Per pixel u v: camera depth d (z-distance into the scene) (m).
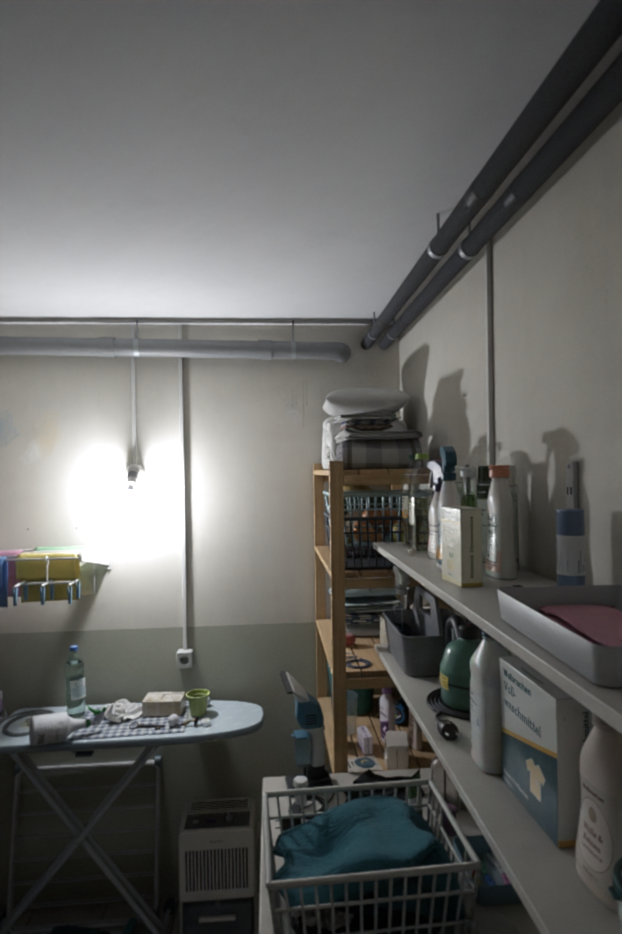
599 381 1.015
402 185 1.302
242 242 1.611
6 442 2.436
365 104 1.011
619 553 0.964
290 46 0.870
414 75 0.938
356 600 2.338
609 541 0.992
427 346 2.111
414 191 1.331
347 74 0.933
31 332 2.442
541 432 1.235
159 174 1.237
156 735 2.129
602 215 0.997
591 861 0.740
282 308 2.272
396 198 1.364
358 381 2.554
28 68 0.908
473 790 0.982
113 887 2.480
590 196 1.033
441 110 1.031
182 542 2.482
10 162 1.180
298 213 1.435
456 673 1.292
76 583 2.166
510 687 0.975
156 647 2.490
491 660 1.039
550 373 1.191
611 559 0.987
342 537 1.830
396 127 1.080
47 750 2.074
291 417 2.531
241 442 2.514
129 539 2.478
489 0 0.790
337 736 1.832
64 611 2.458
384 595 2.286
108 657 2.474
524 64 0.917
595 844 0.735
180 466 2.480
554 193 1.162
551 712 0.841
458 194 1.349
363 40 0.860
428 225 1.518
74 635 2.462
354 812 1.297
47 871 2.285
